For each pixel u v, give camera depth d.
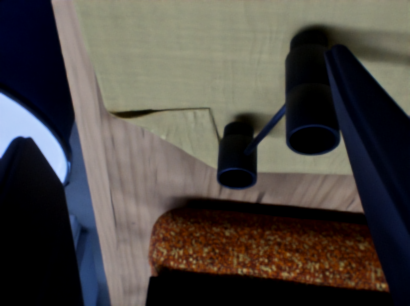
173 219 0.501
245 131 0.392
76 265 0.092
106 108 0.405
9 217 0.077
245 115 0.404
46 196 0.088
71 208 2.581
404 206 0.055
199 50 0.351
